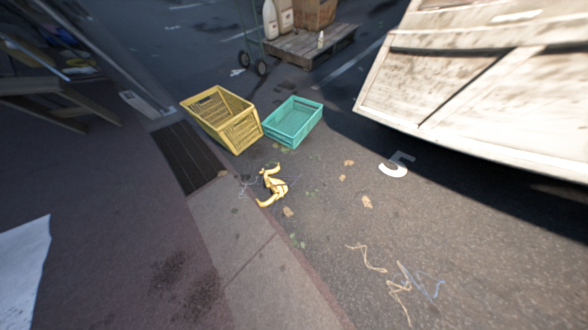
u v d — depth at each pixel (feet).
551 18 1.418
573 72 1.461
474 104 1.758
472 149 1.942
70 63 5.033
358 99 2.503
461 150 2.004
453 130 1.964
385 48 1.928
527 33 1.436
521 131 1.715
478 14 1.629
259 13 10.924
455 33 1.588
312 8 6.426
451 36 1.606
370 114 2.502
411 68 1.892
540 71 1.508
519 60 1.499
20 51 4.710
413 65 1.869
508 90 1.617
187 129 4.530
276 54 6.805
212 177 3.410
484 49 1.558
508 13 1.565
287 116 4.414
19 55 4.733
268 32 6.556
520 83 1.572
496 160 1.895
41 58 4.845
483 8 1.606
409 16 1.858
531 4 1.513
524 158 1.786
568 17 1.381
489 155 1.898
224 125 2.895
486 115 1.759
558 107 1.562
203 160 3.760
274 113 3.845
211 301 2.161
